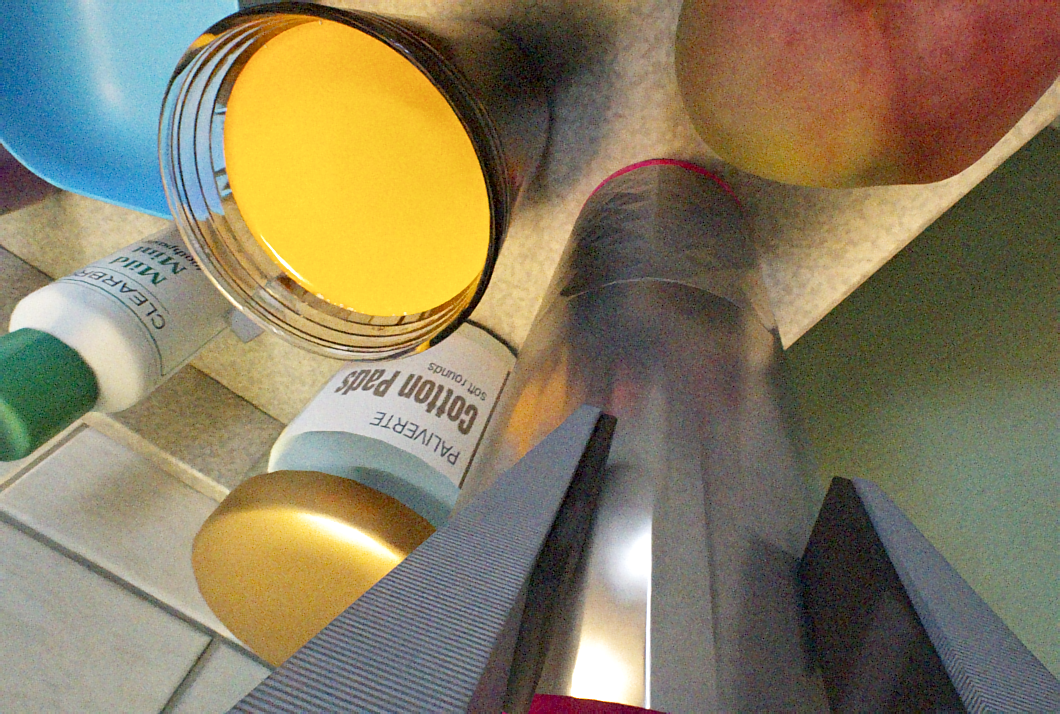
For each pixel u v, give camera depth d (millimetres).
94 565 237
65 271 291
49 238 283
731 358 102
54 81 220
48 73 218
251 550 174
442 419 203
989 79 116
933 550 53
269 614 190
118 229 272
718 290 124
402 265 144
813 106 128
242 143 137
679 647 55
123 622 228
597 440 64
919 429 211
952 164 133
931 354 227
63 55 219
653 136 205
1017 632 147
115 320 198
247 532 170
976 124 122
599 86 200
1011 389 189
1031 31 112
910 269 269
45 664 208
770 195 206
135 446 268
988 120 122
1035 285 204
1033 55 114
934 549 53
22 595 217
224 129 135
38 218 278
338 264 148
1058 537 152
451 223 136
